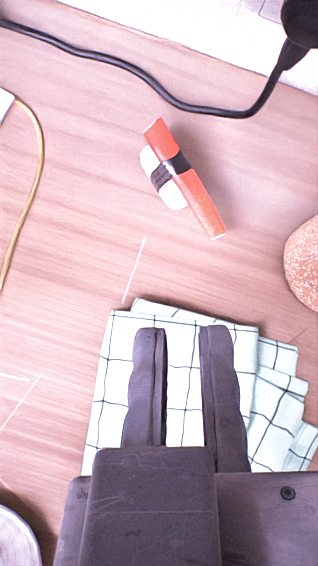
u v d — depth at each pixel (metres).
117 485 0.119
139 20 0.400
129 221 0.397
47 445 0.380
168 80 0.407
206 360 0.197
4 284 0.385
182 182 0.362
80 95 0.400
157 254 0.398
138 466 0.123
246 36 0.377
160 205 0.400
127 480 0.120
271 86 0.337
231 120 0.410
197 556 0.103
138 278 0.395
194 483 0.118
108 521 0.111
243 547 0.124
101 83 0.402
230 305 0.401
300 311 0.406
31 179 0.392
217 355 0.200
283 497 0.135
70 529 0.132
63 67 0.400
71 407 0.384
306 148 0.415
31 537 0.359
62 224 0.392
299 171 0.413
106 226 0.395
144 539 0.107
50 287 0.388
